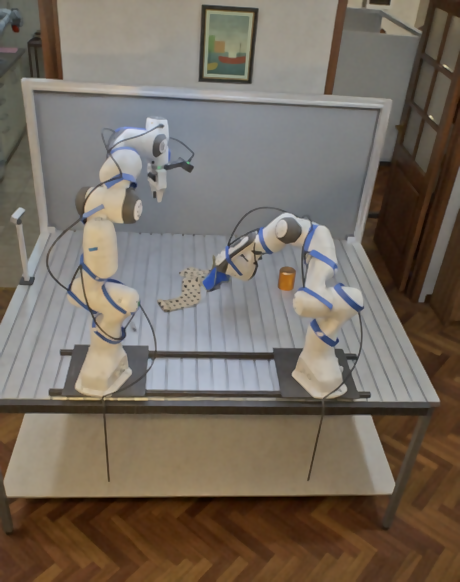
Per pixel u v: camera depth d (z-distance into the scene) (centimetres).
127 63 325.3
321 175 309.1
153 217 316.9
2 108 564.9
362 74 440.7
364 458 278.6
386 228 485.1
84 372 211.5
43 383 218.3
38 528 261.3
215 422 291.1
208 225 321.6
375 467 274.5
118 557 252.5
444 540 270.8
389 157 479.0
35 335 241.3
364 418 300.7
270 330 255.6
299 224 221.3
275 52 328.8
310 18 320.3
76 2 306.2
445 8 382.1
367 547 265.0
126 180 192.5
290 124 292.7
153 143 215.8
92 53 320.9
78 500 274.7
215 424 290.0
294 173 307.6
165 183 234.9
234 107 286.2
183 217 318.0
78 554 252.4
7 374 221.0
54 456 266.6
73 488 253.1
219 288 282.7
